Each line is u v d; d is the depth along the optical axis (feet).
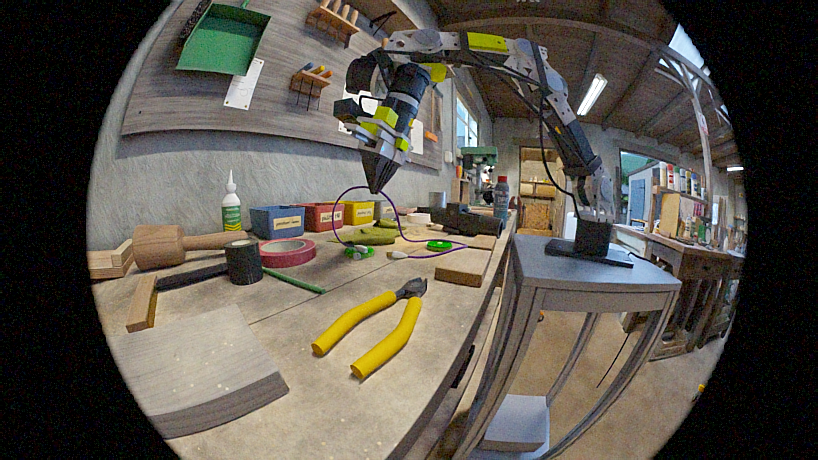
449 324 0.536
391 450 0.177
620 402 1.300
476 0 3.543
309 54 1.582
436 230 1.957
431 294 0.717
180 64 0.384
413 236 1.651
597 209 0.982
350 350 0.409
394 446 0.185
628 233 4.121
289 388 0.259
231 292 0.536
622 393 0.574
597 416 0.649
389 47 0.816
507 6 3.469
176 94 0.526
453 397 2.106
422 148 4.173
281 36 1.191
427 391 0.307
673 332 1.707
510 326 0.945
